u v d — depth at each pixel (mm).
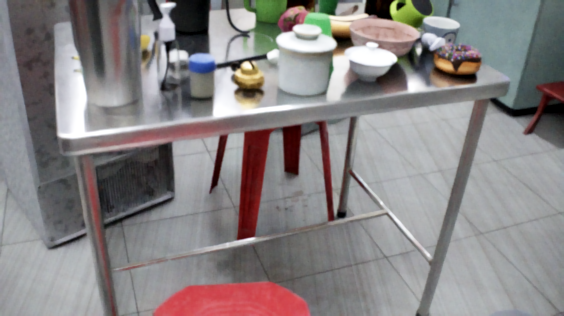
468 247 1765
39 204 1540
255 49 1140
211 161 2153
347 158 1752
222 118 863
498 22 2606
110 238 1712
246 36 1211
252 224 1693
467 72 1058
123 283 1543
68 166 1557
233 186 2010
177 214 1843
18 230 1714
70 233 1658
